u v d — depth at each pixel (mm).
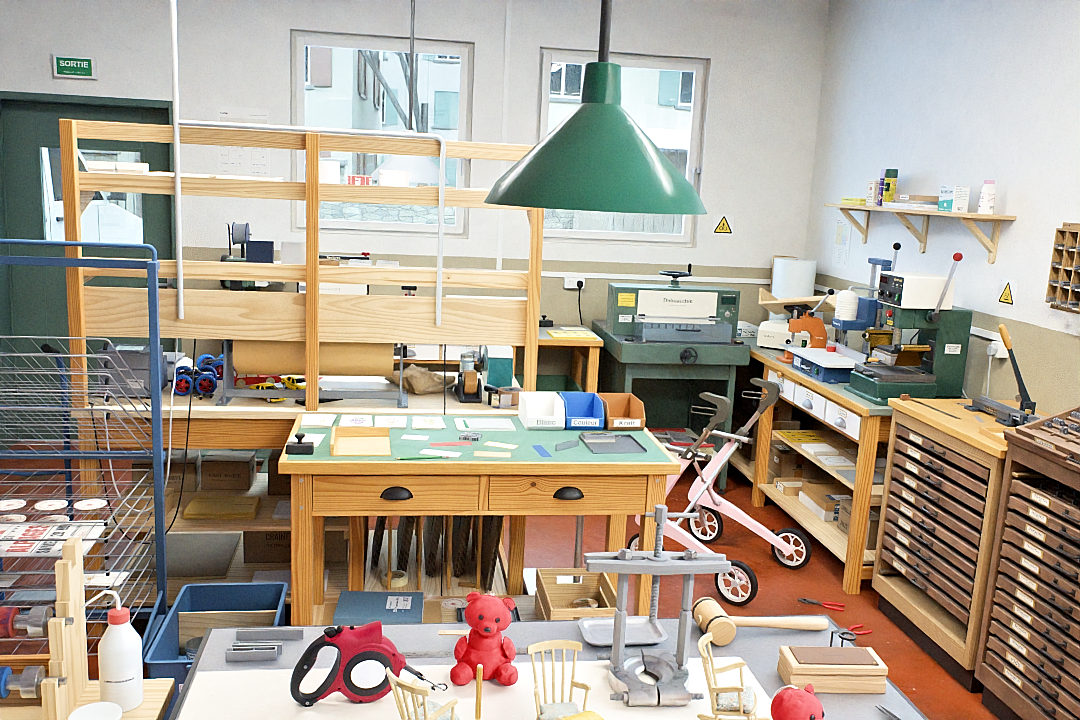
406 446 3214
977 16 4553
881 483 4539
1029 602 3207
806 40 6160
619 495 3196
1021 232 4201
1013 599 3313
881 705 1729
